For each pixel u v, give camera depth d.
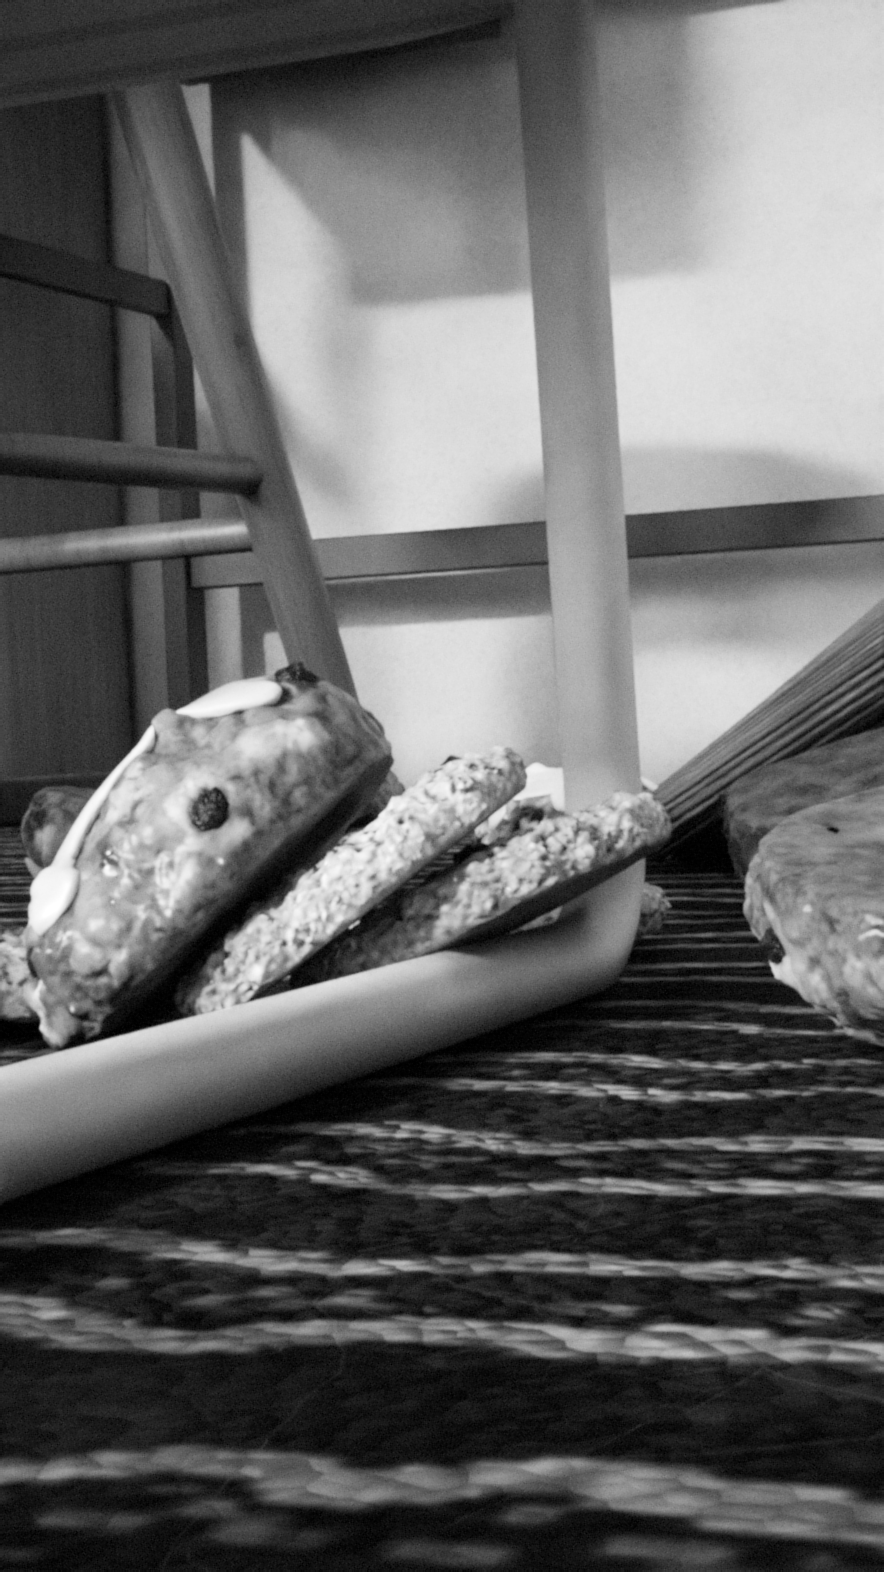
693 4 1.791
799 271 1.769
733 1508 0.171
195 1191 0.298
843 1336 0.216
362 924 0.430
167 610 1.874
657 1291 0.236
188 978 0.426
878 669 0.724
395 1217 0.277
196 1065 0.328
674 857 0.897
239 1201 0.291
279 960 0.411
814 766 0.670
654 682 1.823
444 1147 0.321
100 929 0.409
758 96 1.775
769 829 0.637
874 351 1.751
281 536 1.278
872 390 1.752
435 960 0.413
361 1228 0.272
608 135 1.820
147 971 0.410
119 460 1.183
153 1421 0.199
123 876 0.411
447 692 1.886
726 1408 0.196
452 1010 0.403
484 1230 0.268
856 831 0.394
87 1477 0.185
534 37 0.477
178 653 1.872
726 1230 0.262
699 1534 0.166
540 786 0.971
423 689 1.894
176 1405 0.204
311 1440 0.192
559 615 0.487
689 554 1.728
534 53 0.477
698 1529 0.167
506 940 0.442
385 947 0.421
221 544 1.302
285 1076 0.350
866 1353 0.210
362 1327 0.227
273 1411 0.201
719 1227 0.264
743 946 0.575
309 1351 0.219
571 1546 0.165
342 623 1.918
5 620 1.818
